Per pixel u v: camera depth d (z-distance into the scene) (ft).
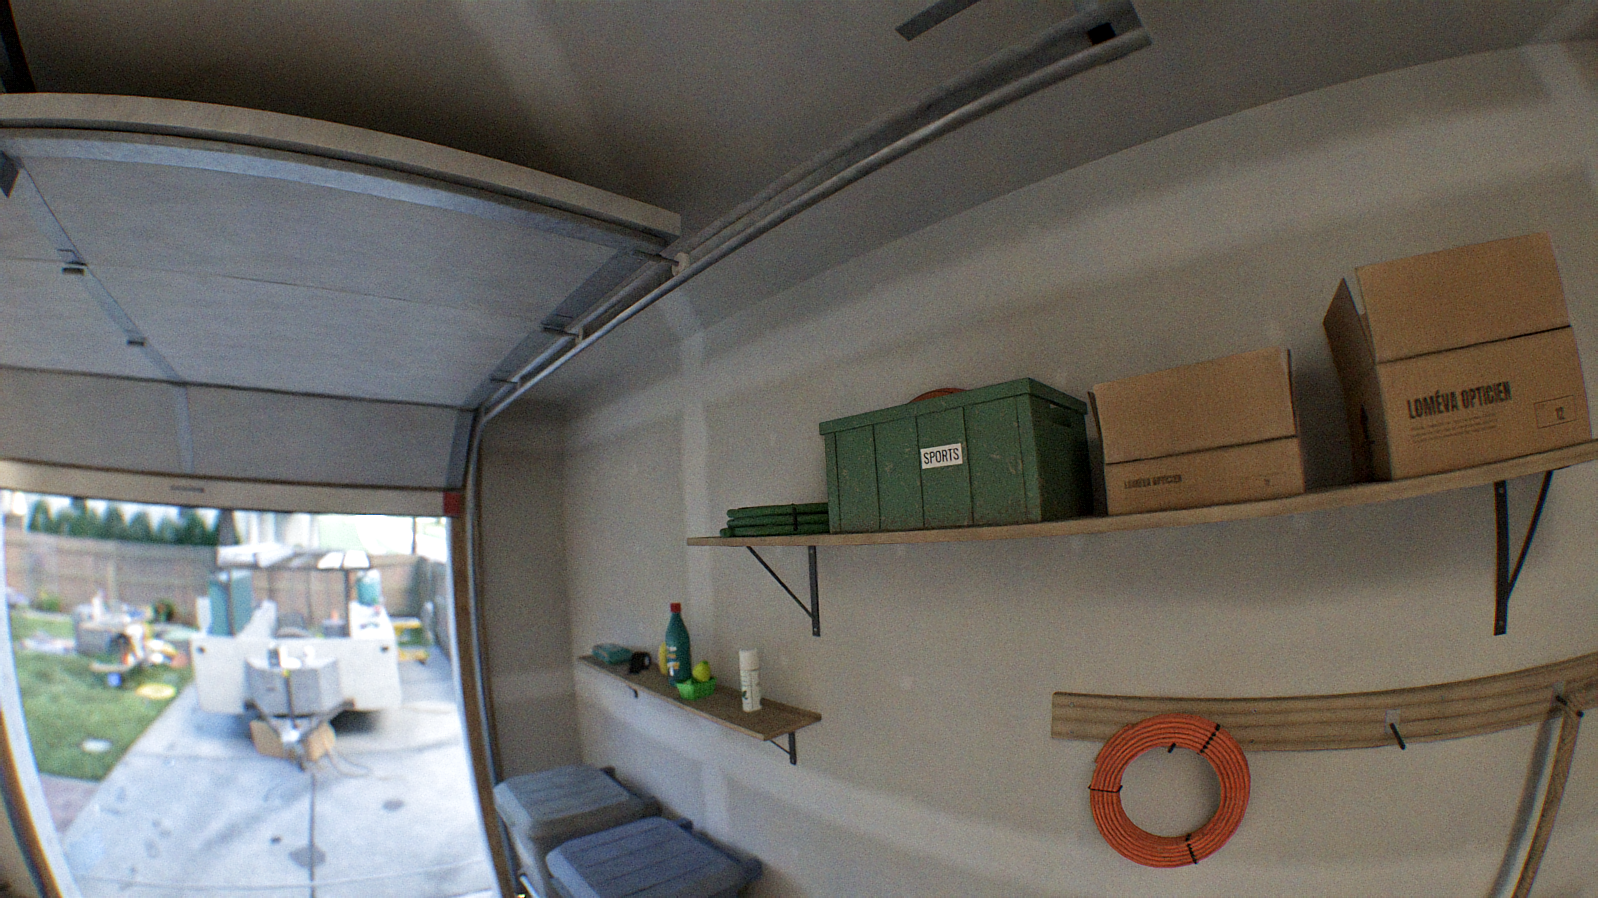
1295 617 2.094
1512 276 0.859
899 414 2.928
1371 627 1.761
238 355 3.772
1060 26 1.572
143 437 3.929
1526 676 0.936
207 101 1.526
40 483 2.748
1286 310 2.226
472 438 7.376
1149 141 2.769
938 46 2.218
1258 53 1.831
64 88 0.767
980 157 3.123
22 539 11.717
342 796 8.802
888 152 2.172
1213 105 2.323
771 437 5.149
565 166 2.983
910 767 3.771
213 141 1.384
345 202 2.178
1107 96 2.438
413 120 2.288
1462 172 1.310
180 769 6.904
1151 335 2.816
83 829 2.846
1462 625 1.349
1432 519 1.571
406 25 1.674
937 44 2.206
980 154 3.092
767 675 4.985
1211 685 2.381
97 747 5.523
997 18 2.005
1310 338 2.129
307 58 1.615
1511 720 0.945
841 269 4.643
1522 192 1.008
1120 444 2.210
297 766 9.509
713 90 2.502
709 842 5.226
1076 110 2.594
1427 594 1.542
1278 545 2.217
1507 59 0.823
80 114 0.779
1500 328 0.935
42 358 2.320
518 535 8.179
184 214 1.739
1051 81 1.665
